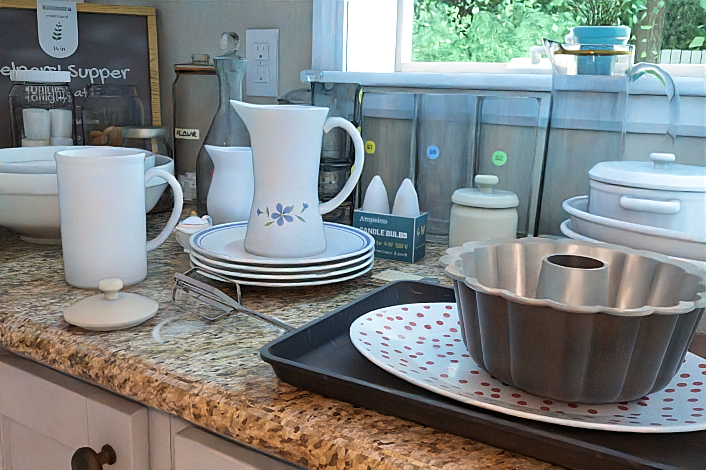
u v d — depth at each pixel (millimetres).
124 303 604
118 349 550
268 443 453
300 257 728
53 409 622
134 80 1316
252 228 737
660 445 422
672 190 603
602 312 396
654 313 397
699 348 549
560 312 402
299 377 476
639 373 417
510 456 407
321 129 726
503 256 553
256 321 623
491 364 449
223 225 823
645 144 897
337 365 527
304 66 1170
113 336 577
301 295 702
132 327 599
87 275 696
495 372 450
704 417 416
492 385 476
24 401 647
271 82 1209
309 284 677
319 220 748
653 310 392
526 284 557
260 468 490
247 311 606
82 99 1284
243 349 557
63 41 1274
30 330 599
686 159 874
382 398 442
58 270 767
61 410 615
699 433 438
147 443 581
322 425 440
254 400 470
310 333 543
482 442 418
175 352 547
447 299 657
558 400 442
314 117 707
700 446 422
